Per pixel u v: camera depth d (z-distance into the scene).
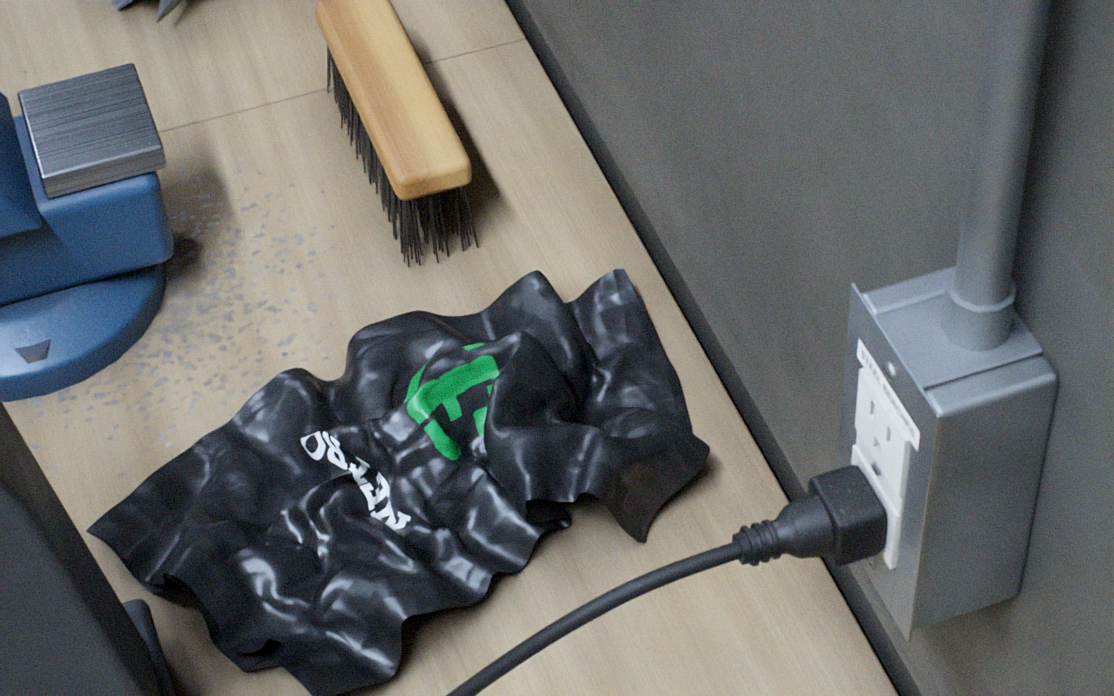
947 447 0.690
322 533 0.965
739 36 0.897
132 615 0.906
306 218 1.133
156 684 0.874
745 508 0.987
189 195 1.149
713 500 0.991
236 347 1.069
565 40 1.172
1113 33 0.594
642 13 1.020
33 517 0.745
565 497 0.956
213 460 1.008
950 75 0.706
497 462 0.952
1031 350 0.694
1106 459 0.672
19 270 1.038
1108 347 0.650
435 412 0.975
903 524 0.730
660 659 0.931
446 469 0.966
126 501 0.986
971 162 0.649
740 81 0.911
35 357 1.039
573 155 1.160
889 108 0.764
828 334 0.892
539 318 1.037
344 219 1.132
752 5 0.871
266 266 1.109
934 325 0.704
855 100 0.793
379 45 1.132
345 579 0.932
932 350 0.696
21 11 1.268
